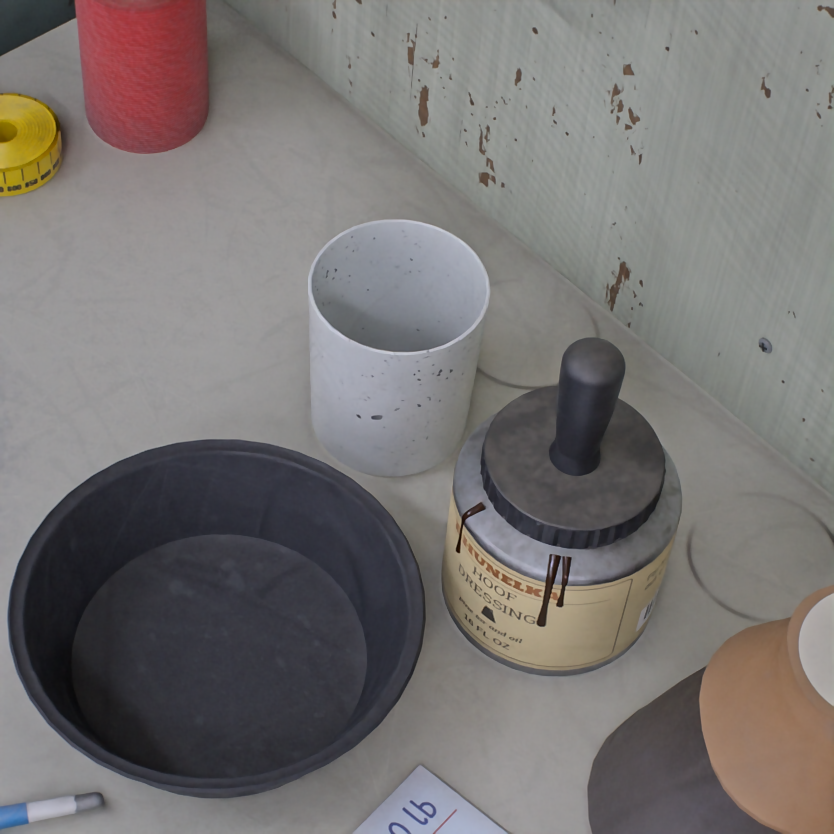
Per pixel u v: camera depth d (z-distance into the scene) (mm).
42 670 789
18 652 782
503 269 996
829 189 807
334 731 817
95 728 810
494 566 797
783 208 836
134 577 859
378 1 990
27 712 819
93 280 973
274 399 933
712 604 876
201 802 799
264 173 1028
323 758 762
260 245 995
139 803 797
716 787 740
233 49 1088
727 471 924
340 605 857
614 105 888
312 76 1078
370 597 843
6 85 1058
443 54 971
